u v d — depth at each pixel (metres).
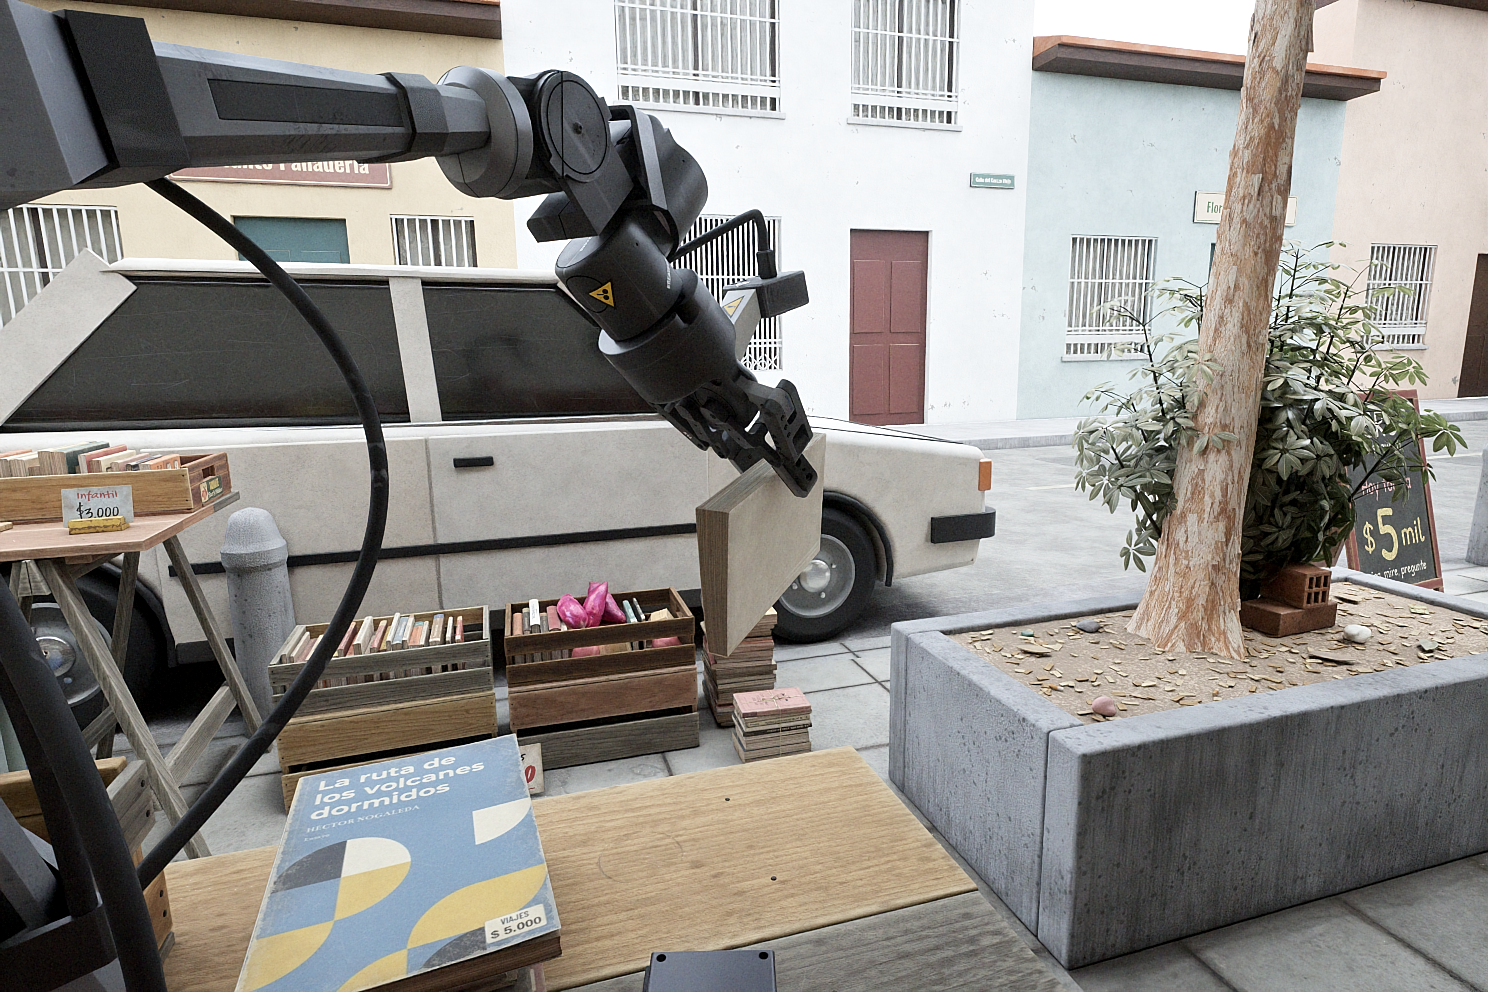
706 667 2.498
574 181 0.391
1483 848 1.733
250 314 2.399
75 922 0.221
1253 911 1.546
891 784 2.055
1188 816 1.450
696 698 2.237
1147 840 1.430
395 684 2.009
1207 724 1.442
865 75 10.737
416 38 7.878
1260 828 1.512
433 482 2.540
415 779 0.509
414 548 2.549
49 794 0.209
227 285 2.372
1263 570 2.013
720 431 0.551
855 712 2.467
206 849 1.779
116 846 0.165
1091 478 1.980
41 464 1.805
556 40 8.249
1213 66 10.091
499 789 0.493
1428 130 11.925
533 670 2.110
